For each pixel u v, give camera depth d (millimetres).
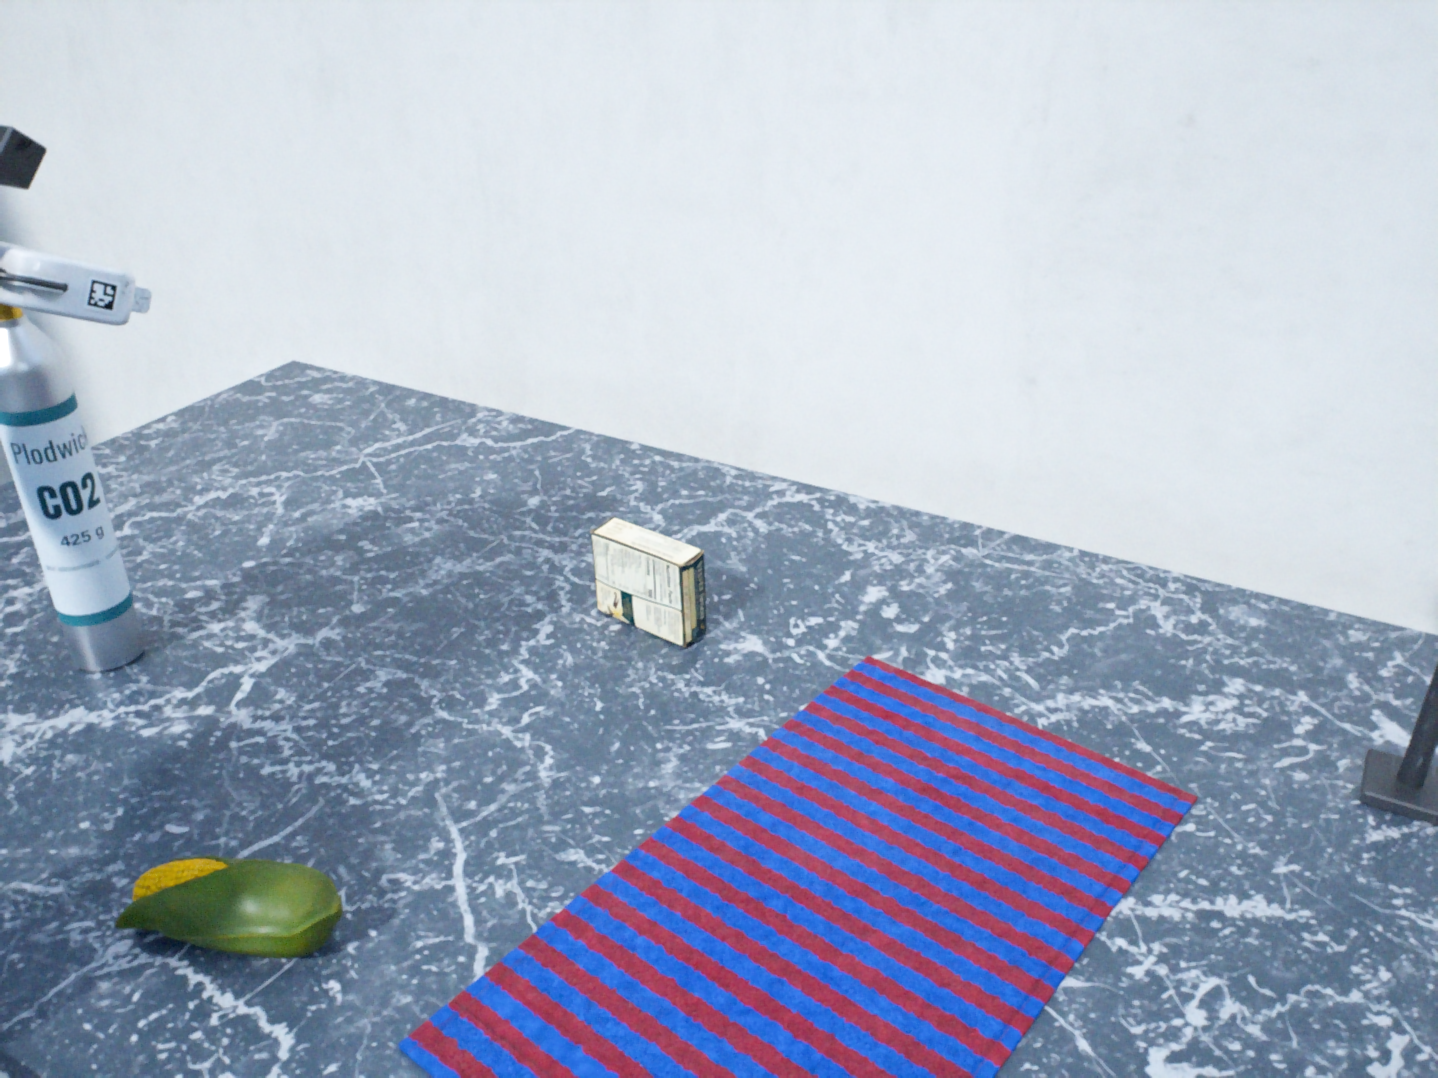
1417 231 1139
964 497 1500
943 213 1356
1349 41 1100
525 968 782
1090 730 996
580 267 1637
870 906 826
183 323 2111
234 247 1960
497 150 1620
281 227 1887
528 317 1720
